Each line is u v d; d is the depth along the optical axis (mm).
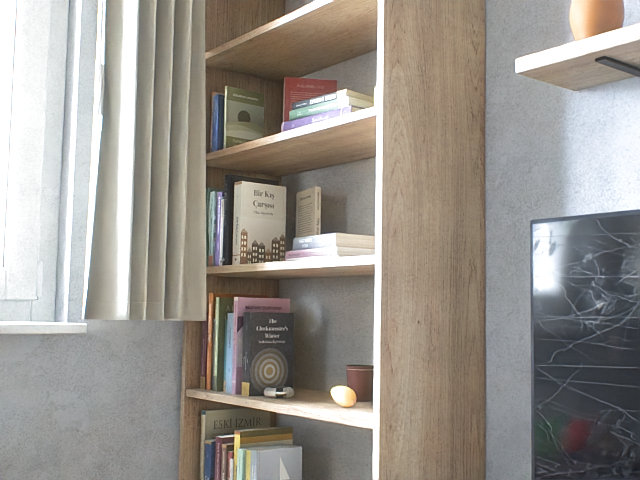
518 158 1696
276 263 1834
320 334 2151
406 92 1625
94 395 2002
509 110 1723
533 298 1362
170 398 2127
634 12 1509
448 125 1695
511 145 1713
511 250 1694
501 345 1697
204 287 2034
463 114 1725
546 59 1436
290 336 2032
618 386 1230
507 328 1688
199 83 2077
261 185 2075
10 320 1968
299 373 2211
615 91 1529
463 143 1720
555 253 1334
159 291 1900
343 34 1944
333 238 1798
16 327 1848
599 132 1550
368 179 2043
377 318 1554
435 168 1663
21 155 1989
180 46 1997
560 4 1640
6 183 1988
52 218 2046
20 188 1983
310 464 2147
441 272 1656
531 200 1663
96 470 1994
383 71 1590
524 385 1645
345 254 1796
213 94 2191
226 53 2101
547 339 1335
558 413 1309
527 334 1648
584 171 1570
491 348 1717
